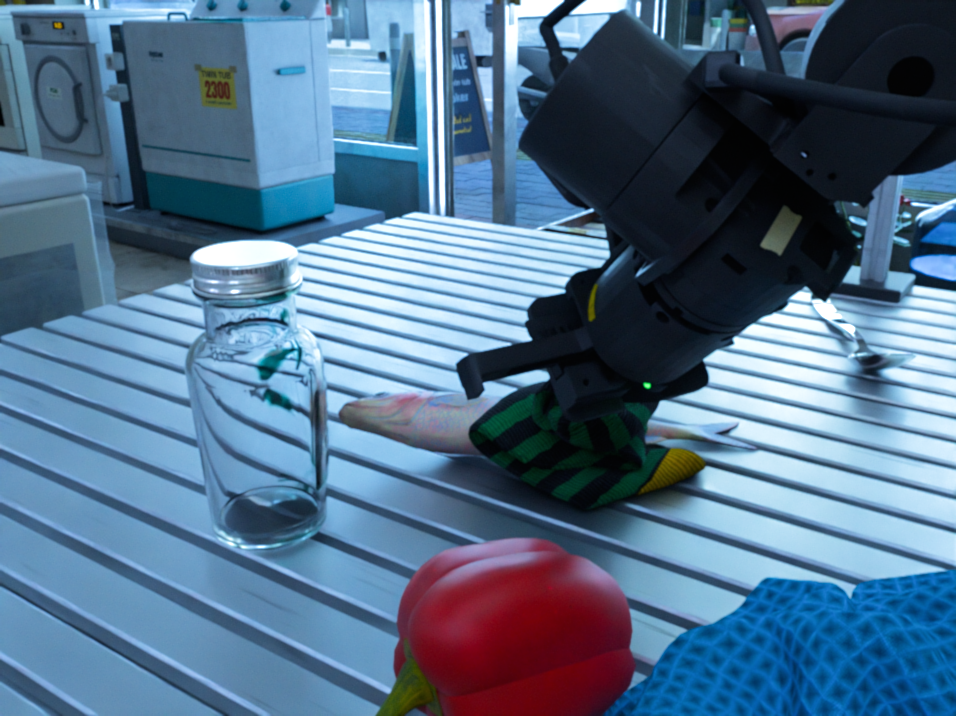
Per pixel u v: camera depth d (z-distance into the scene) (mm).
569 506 505
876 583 433
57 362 724
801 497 512
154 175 4147
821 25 306
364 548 470
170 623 414
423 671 306
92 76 4207
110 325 799
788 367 687
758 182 335
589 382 418
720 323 356
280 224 3902
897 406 630
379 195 4531
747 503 508
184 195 4062
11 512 514
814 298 821
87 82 4198
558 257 974
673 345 379
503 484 528
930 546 466
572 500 497
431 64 4139
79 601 429
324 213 4091
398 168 4409
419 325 780
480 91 5122
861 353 696
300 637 404
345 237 1068
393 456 561
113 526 489
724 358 705
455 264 952
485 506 516
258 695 371
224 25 3595
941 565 458
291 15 3847
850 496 513
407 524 501
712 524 487
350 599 430
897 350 726
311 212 4026
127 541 476
